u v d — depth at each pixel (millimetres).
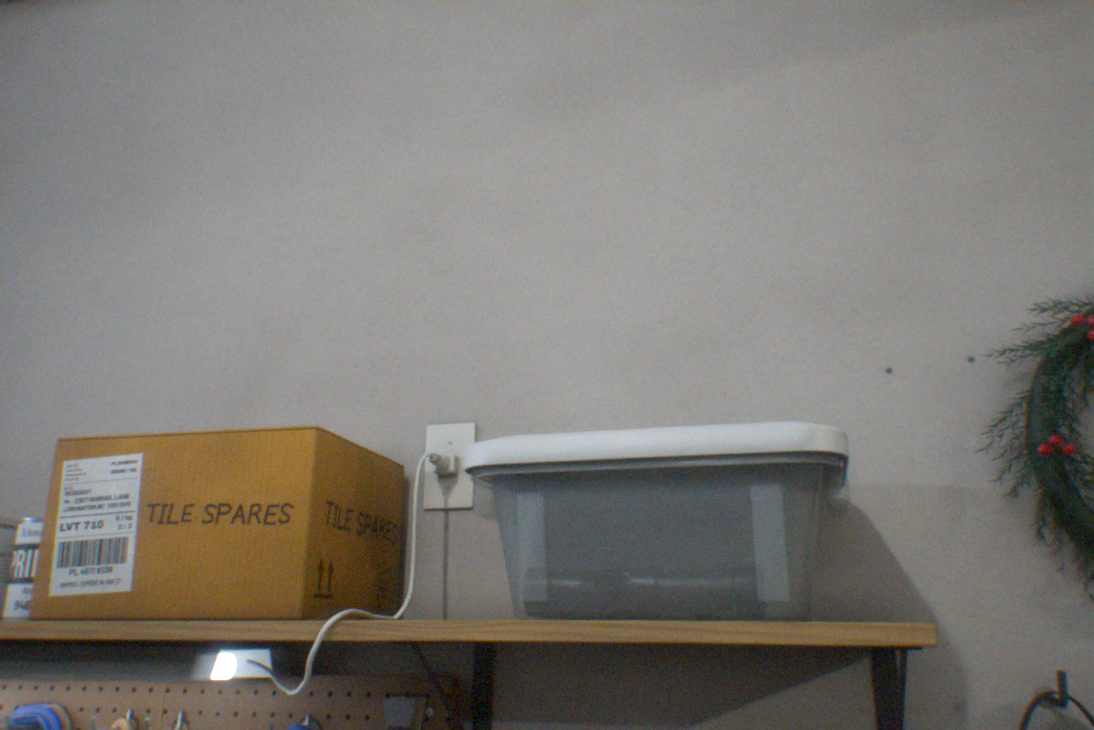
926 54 1181
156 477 983
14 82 1606
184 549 951
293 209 1376
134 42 1557
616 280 1207
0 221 1524
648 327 1177
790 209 1171
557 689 1082
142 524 971
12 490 1367
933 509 1030
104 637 934
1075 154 1097
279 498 943
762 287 1152
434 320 1262
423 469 1204
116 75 1547
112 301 1416
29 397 1407
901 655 805
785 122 1206
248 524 943
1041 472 960
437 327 1258
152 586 948
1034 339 1052
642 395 1154
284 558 924
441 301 1267
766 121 1214
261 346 1323
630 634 800
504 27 1366
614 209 1236
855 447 1070
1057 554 986
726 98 1238
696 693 1041
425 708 1070
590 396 1172
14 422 1401
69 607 963
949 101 1156
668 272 1191
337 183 1368
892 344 1091
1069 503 960
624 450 852
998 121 1133
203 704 1144
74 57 1585
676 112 1252
